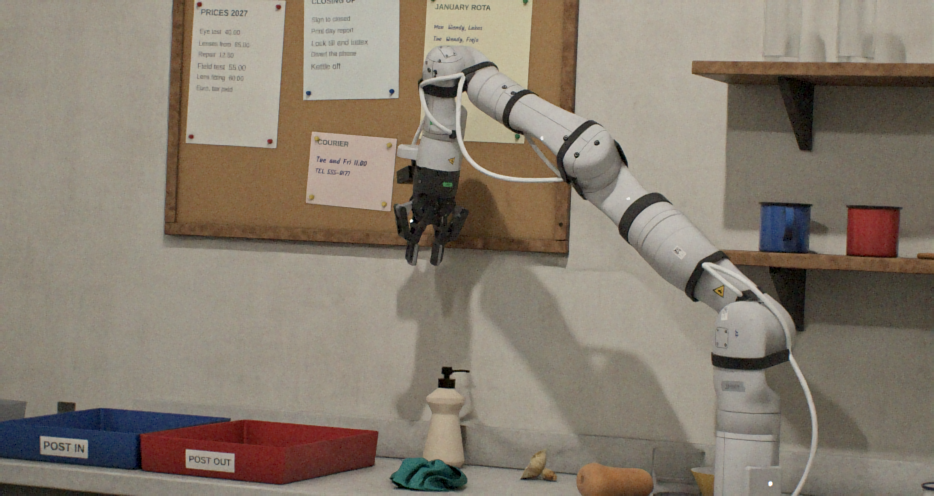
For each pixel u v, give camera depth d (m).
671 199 3.592
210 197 3.917
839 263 3.261
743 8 3.546
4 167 4.106
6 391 4.103
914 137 3.436
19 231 4.093
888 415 3.451
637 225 3.192
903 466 3.425
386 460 3.733
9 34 4.103
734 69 3.325
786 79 3.334
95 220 4.027
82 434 3.478
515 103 3.357
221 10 3.907
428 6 3.748
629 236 3.214
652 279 3.605
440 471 3.362
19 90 4.094
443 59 3.428
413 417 3.774
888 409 3.451
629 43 3.622
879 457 3.456
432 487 3.352
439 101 3.454
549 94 3.662
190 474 3.404
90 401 4.030
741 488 3.031
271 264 3.883
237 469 3.368
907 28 3.441
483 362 3.723
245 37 3.887
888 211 3.284
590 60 3.649
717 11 3.563
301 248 3.860
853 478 3.456
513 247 3.678
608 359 3.634
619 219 3.255
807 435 3.502
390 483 3.418
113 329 4.011
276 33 3.863
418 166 3.502
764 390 3.022
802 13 3.507
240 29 3.891
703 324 3.570
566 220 3.642
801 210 3.374
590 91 3.648
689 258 3.138
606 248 3.636
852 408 3.473
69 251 4.049
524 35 3.678
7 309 4.103
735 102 3.550
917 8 3.435
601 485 3.292
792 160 3.513
